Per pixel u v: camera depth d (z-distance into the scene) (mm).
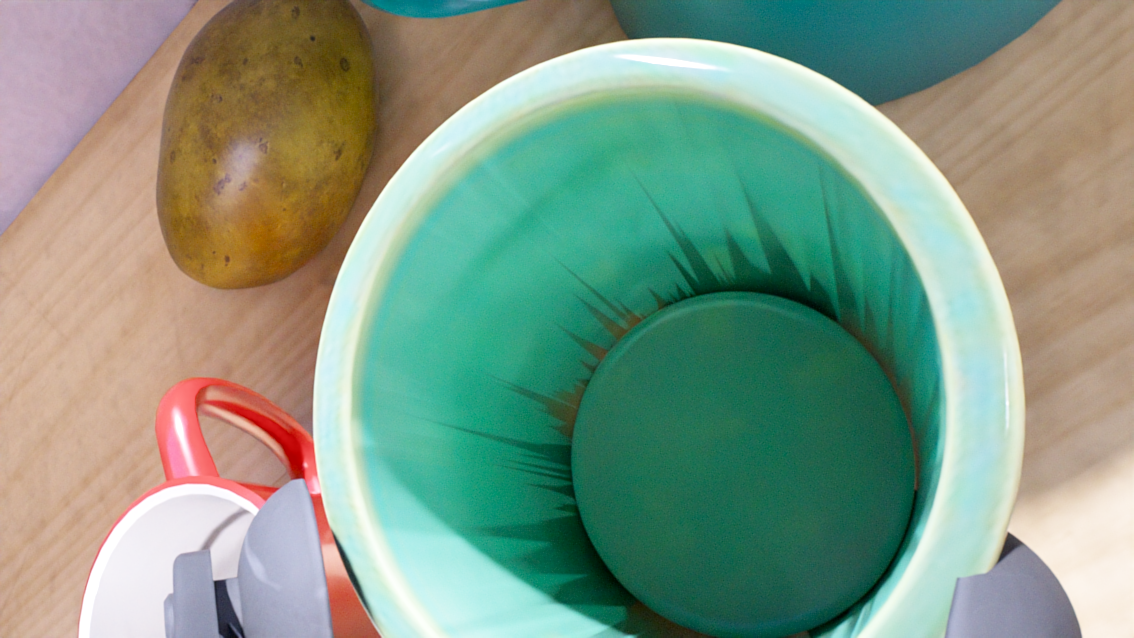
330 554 229
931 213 128
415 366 195
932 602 123
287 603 147
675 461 277
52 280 440
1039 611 119
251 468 369
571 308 247
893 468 248
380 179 353
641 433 282
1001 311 123
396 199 171
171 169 322
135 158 420
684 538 273
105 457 410
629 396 285
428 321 195
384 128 355
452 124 167
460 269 195
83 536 411
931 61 247
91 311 424
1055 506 239
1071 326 241
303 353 362
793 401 262
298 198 315
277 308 371
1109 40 244
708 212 206
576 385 282
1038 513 241
